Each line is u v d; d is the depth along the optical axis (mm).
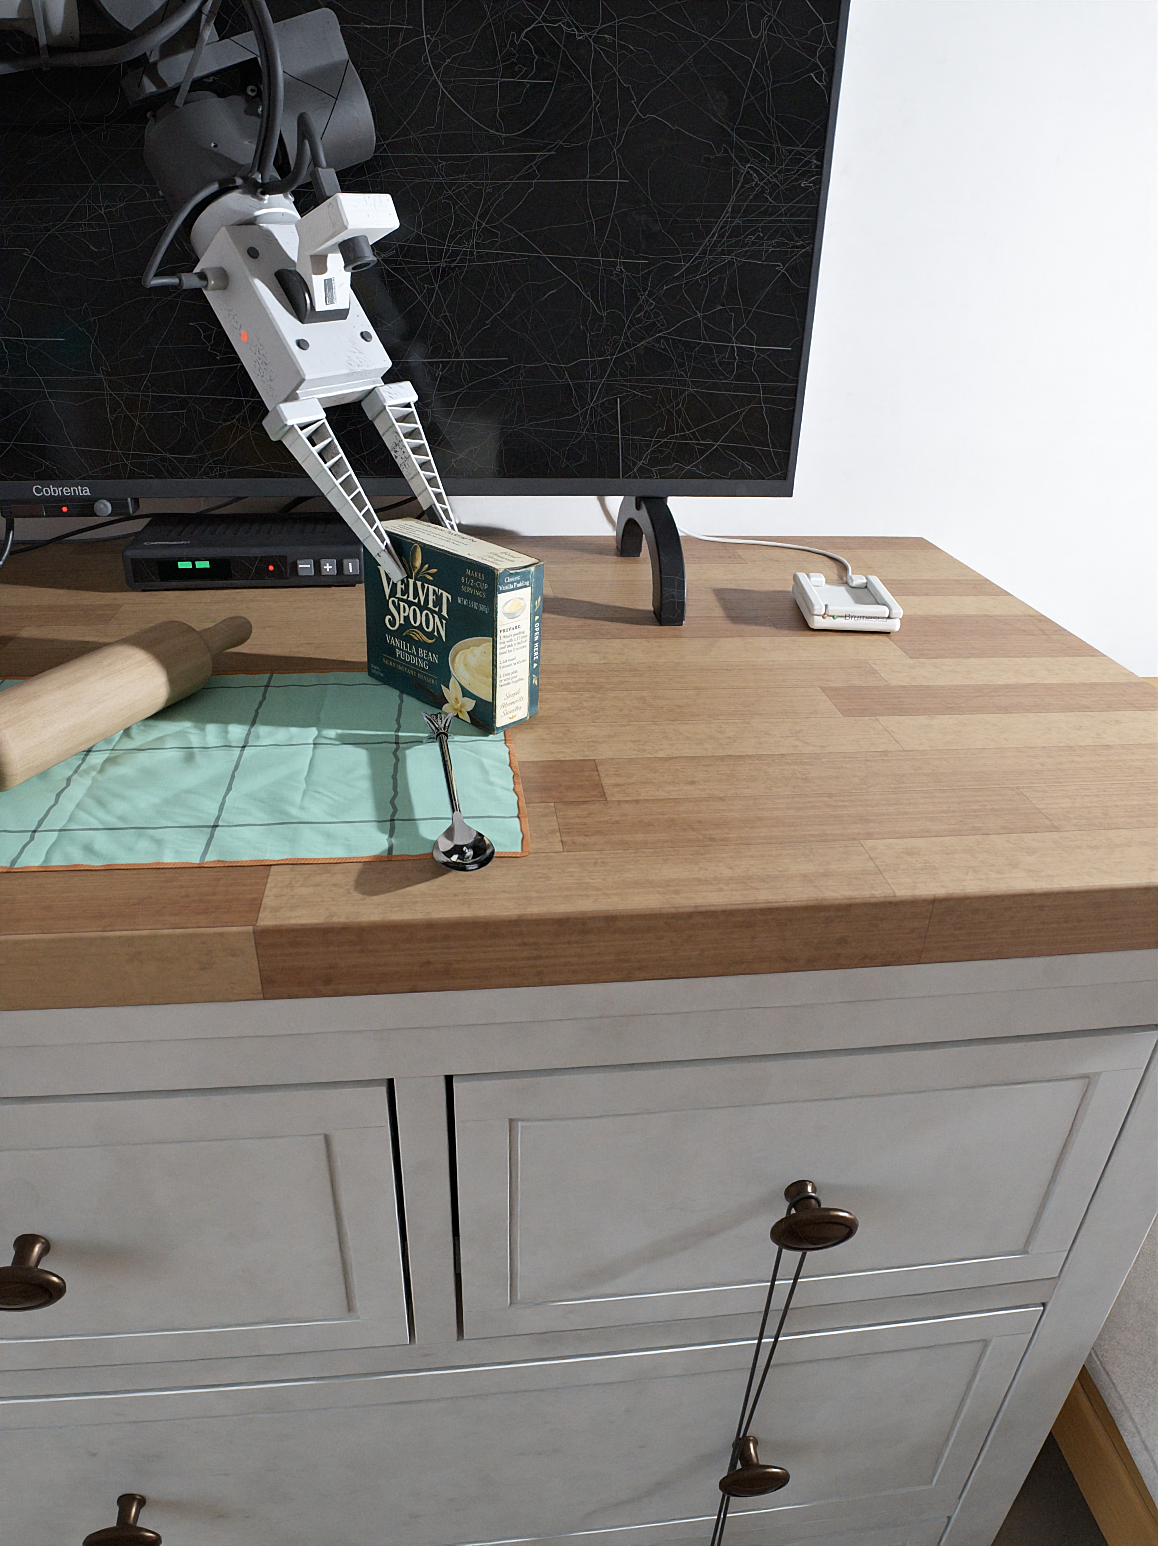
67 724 462
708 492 728
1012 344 850
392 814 449
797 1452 620
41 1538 574
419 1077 433
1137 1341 772
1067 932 426
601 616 693
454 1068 433
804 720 552
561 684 586
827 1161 489
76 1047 404
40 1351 490
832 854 432
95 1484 552
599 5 582
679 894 402
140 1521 575
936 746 529
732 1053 448
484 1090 439
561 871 414
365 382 541
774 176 637
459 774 484
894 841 443
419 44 581
